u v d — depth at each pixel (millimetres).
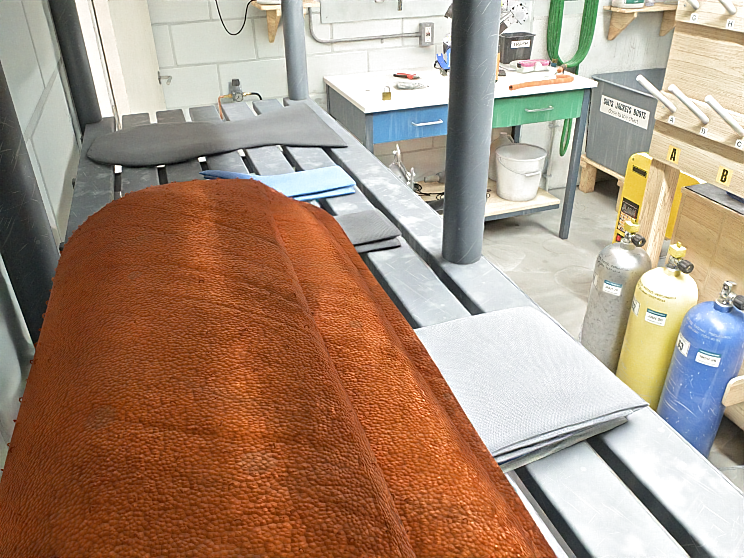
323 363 264
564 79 3064
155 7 2905
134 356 255
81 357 261
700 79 1814
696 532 354
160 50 3000
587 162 4025
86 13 1954
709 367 1762
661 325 1920
